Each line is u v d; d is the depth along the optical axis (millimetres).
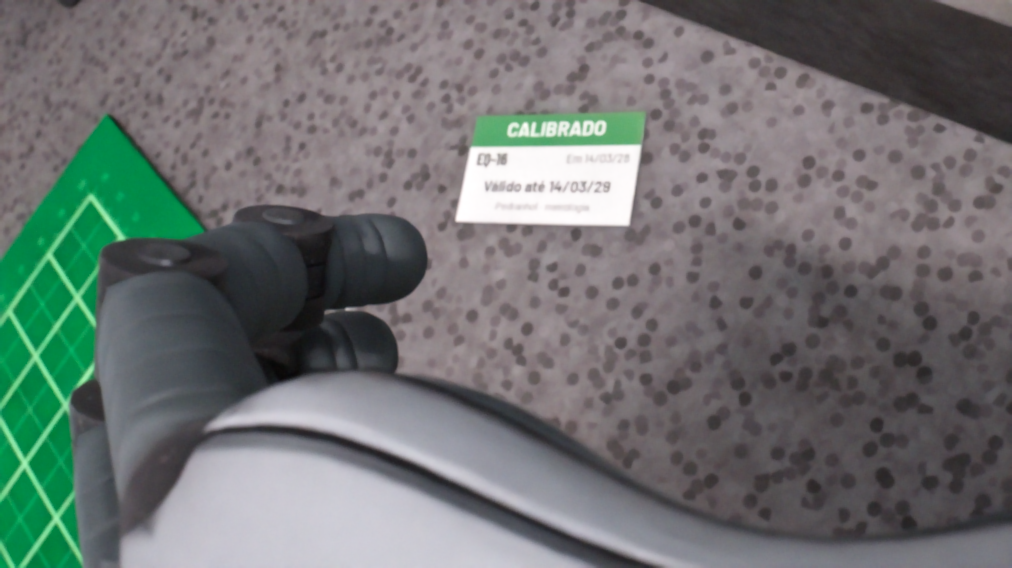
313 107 339
